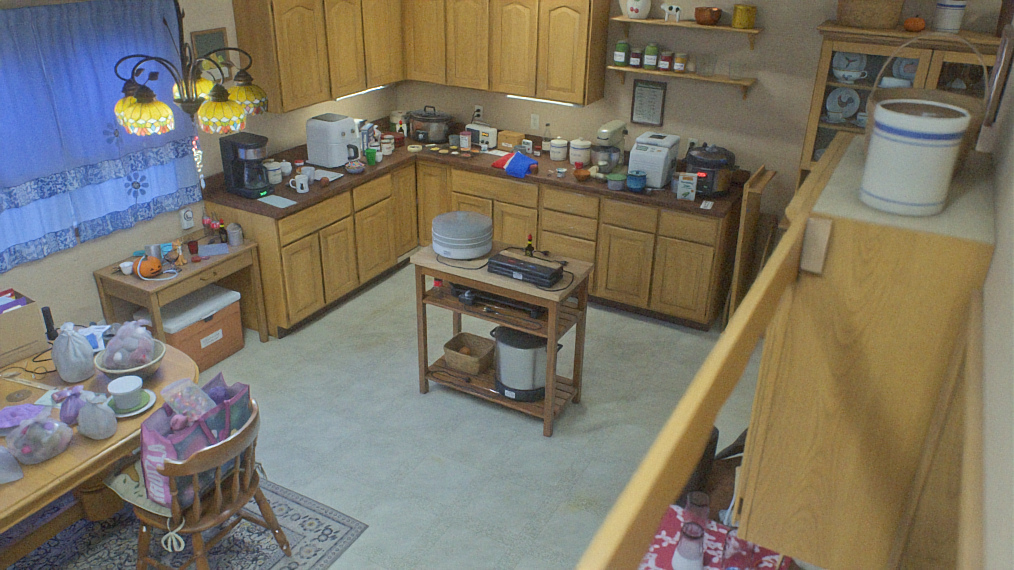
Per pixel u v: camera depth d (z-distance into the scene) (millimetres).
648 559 2242
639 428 4331
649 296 5362
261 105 3213
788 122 5073
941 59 4231
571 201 5354
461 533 3577
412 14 5759
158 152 4463
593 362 4948
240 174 4929
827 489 1552
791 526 1625
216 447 2806
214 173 4993
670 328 5373
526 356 4173
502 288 4010
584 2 5090
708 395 872
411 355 4974
